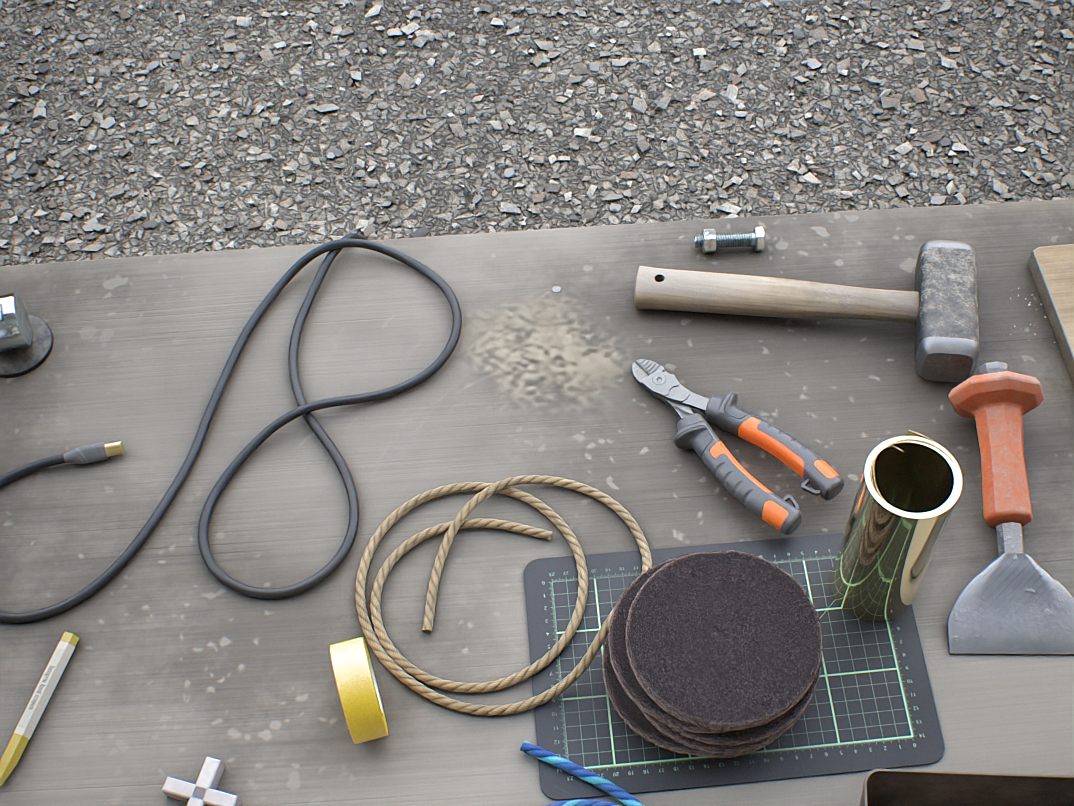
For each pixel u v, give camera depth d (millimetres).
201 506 1028
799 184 2282
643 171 2301
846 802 900
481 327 1119
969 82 2418
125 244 2222
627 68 2436
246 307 1132
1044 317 1122
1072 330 1092
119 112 2389
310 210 2257
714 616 898
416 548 1007
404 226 2239
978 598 968
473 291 1140
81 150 2339
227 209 2261
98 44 2492
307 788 907
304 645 965
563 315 1125
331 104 2388
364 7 2530
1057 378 1088
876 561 900
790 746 920
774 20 2510
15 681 949
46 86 2433
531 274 1149
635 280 1114
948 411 1071
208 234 2230
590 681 947
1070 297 1111
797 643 887
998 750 918
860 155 2322
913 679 946
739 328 1117
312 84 2423
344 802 902
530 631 968
